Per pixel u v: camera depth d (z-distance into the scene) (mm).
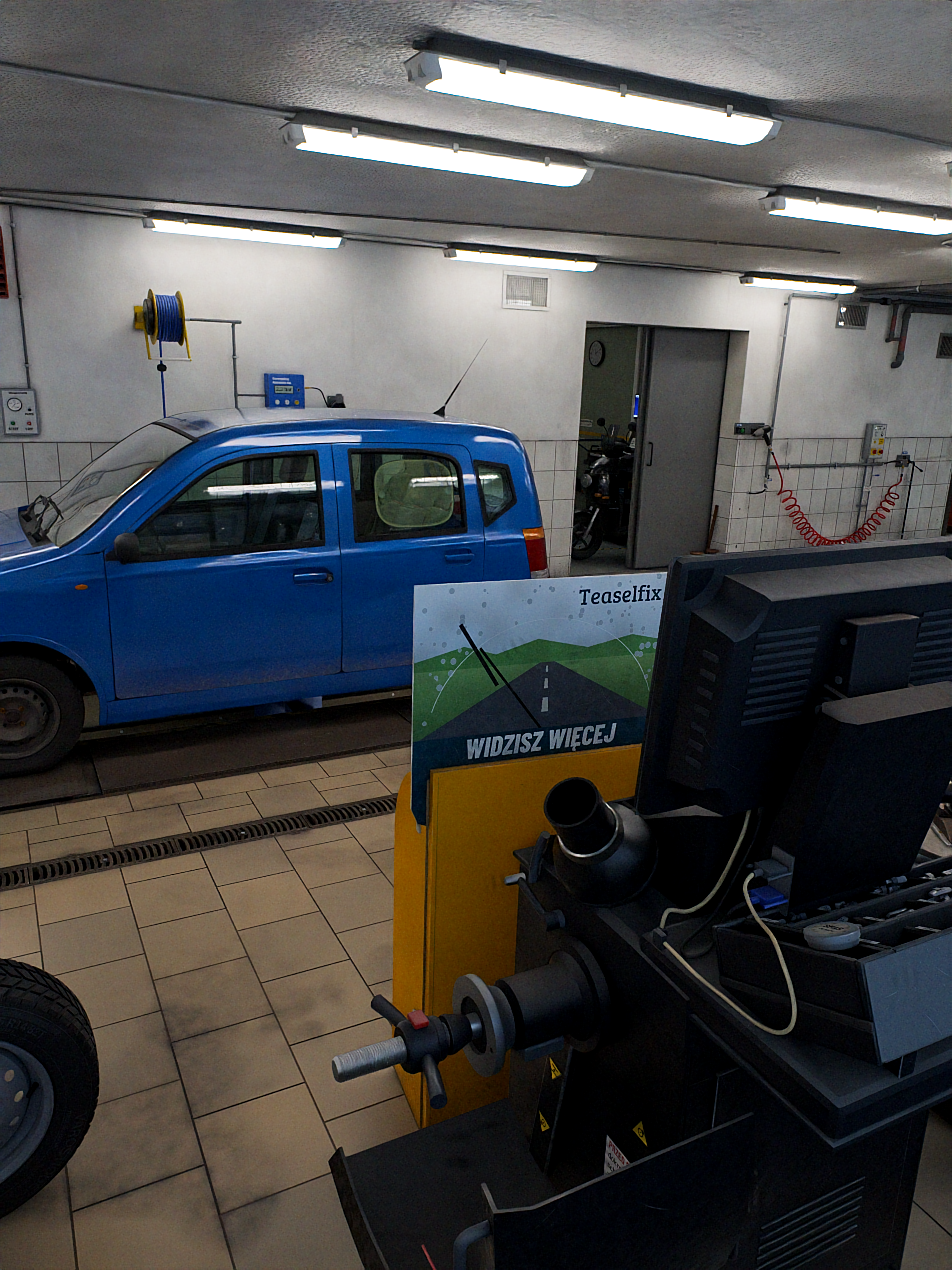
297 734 4660
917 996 1177
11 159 4351
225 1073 2457
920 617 1469
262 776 4201
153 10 2403
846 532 9662
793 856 1402
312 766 4322
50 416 6040
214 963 2897
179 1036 2585
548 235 6099
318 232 6126
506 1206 1739
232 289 6343
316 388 6705
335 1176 1719
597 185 4414
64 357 5991
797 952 1237
